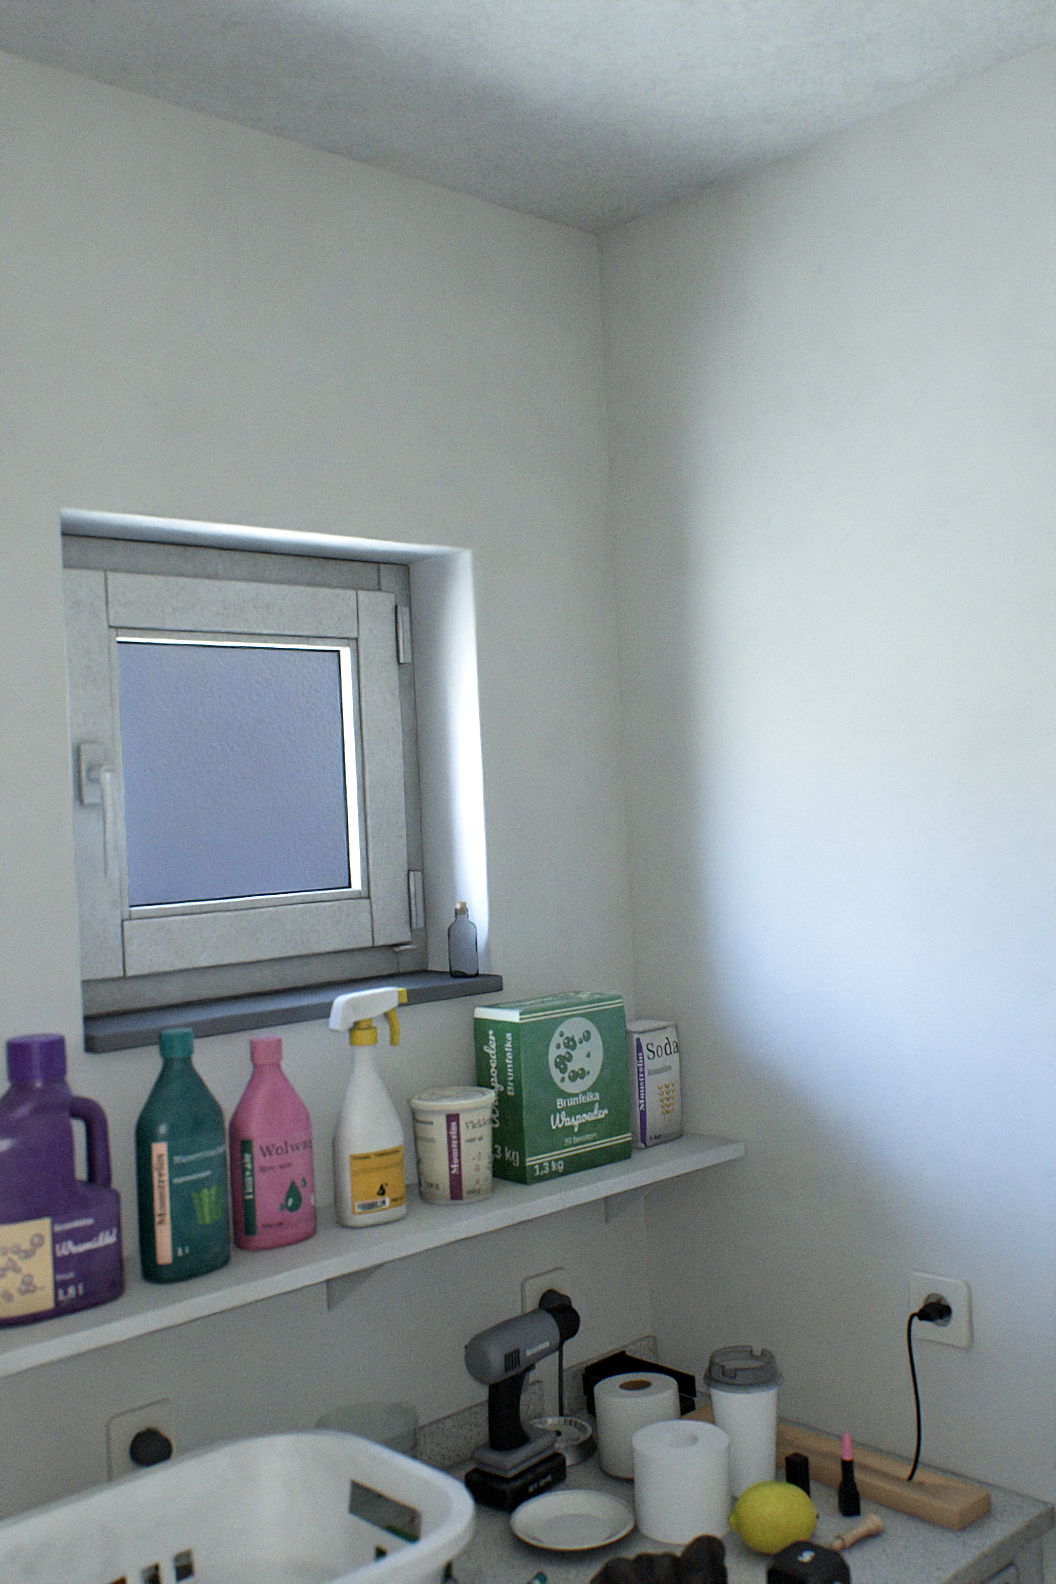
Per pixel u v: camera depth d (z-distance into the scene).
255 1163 1.706
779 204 2.057
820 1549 1.599
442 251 2.094
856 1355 2.021
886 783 1.962
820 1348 2.063
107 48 1.678
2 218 1.667
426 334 2.068
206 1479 1.480
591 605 2.263
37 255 1.693
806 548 2.042
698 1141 2.152
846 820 2.008
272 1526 1.502
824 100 1.888
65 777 1.690
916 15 1.691
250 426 1.873
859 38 1.737
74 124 1.729
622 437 2.277
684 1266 2.236
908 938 1.945
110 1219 1.549
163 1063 1.641
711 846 2.176
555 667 2.208
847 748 2.003
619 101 1.864
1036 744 1.810
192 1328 1.771
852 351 1.980
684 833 2.212
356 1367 1.925
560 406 2.236
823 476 2.018
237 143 1.876
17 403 1.671
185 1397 1.761
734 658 2.136
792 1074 2.084
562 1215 2.175
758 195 2.082
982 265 1.843
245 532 1.902
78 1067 1.688
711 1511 1.766
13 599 1.659
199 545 1.976
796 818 2.066
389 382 2.022
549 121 1.910
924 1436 1.949
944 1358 1.925
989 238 1.835
